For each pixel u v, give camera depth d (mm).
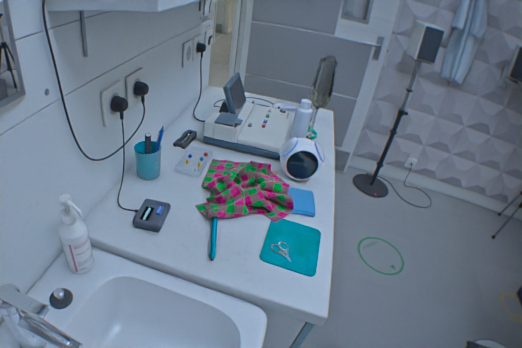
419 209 2108
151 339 687
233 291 616
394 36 1820
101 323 680
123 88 764
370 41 1808
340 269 1720
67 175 657
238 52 2328
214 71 4351
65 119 599
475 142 1881
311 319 570
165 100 1026
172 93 1064
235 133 949
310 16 1899
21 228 567
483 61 1583
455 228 1942
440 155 2095
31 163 547
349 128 2219
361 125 2160
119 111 722
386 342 1357
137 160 843
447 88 1821
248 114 1093
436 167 2144
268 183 803
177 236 715
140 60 800
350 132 2232
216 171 900
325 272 630
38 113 528
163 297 656
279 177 885
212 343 644
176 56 1007
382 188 2274
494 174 1926
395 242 1863
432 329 1377
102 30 617
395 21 1753
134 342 684
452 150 2034
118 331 700
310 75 2134
